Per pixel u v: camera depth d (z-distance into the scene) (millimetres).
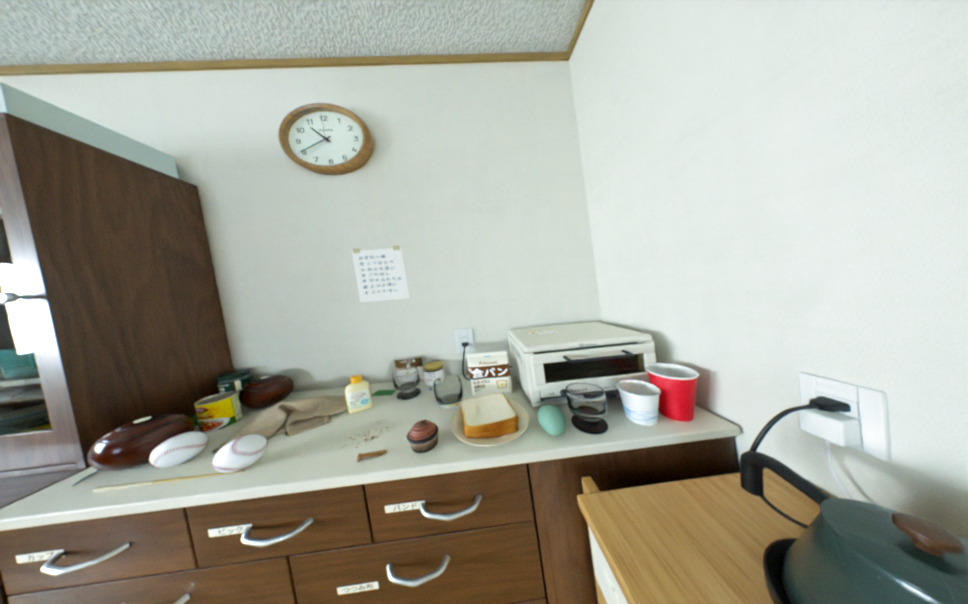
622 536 294
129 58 711
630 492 353
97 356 502
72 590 379
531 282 833
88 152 532
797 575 215
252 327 780
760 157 350
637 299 655
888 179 250
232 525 391
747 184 370
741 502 324
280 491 381
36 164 463
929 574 161
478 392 632
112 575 382
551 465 422
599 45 654
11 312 719
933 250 231
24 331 723
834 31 269
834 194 287
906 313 251
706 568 255
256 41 694
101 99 730
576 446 412
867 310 275
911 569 165
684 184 472
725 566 256
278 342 787
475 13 670
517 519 422
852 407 292
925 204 232
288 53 734
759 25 330
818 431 305
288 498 395
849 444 286
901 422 264
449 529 414
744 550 269
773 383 375
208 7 607
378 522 406
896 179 245
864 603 174
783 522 295
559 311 843
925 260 236
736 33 356
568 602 433
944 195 222
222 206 762
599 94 684
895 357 261
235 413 605
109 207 552
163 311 620
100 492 398
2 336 720
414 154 793
